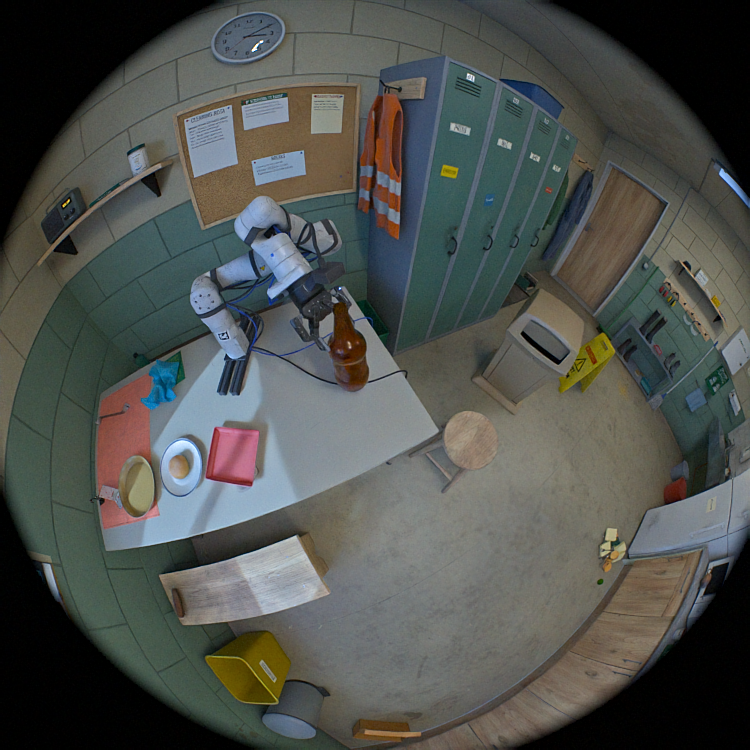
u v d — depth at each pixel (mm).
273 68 334
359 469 644
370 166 818
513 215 1091
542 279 2789
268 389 757
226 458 600
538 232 1330
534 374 1275
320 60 374
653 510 917
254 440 646
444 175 739
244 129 526
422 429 727
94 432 513
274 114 532
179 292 955
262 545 989
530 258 2502
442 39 332
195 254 869
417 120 574
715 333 736
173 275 864
